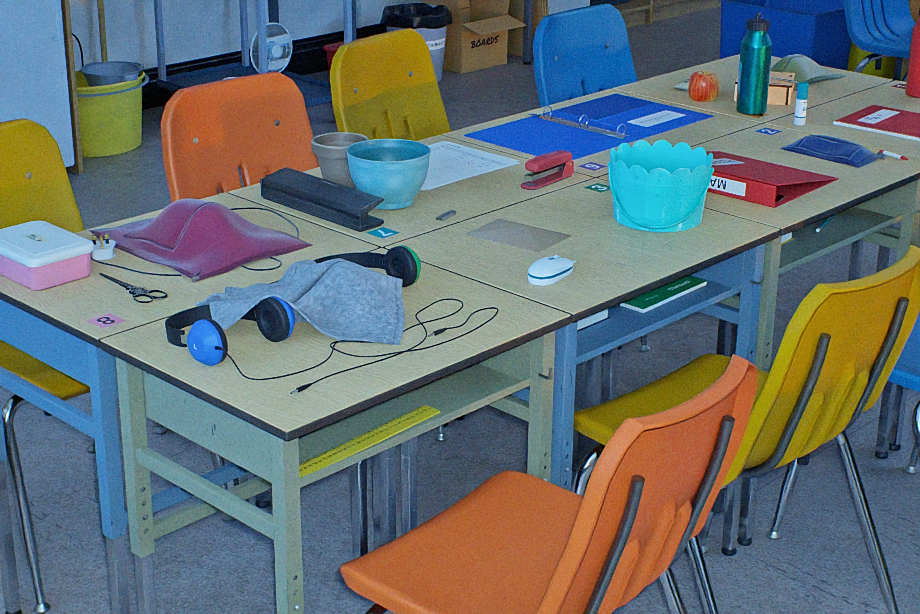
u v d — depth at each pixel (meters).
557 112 3.671
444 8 6.845
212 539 3.221
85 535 3.232
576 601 2.071
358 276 2.503
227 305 2.446
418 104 4.091
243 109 3.558
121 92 5.667
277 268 2.704
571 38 4.299
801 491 3.435
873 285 2.395
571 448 2.664
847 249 4.889
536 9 7.130
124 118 5.741
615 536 2.021
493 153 3.363
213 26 6.521
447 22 6.764
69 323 2.468
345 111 3.848
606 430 2.682
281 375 2.293
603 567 2.048
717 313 3.037
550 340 2.539
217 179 3.521
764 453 2.531
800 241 3.233
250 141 3.580
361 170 2.953
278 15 6.652
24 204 3.224
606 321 2.824
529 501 2.463
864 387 2.609
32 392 2.645
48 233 2.676
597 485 1.922
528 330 2.459
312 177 3.023
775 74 3.840
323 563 3.139
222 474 2.717
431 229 2.901
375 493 3.046
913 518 3.329
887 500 3.401
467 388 2.554
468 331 2.453
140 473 2.475
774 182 3.038
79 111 5.646
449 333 2.445
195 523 3.281
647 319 2.834
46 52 5.293
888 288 2.496
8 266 2.624
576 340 2.591
